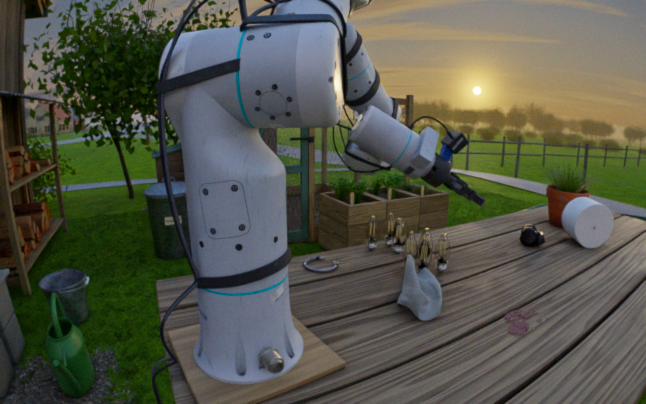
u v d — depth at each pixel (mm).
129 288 2180
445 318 598
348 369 472
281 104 358
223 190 377
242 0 356
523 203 4686
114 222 3583
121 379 1350
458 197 4915
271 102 357
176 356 474
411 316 608
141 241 3052
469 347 513
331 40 339
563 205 1067
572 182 1052
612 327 522
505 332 545
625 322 531
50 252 2662
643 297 609
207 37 355
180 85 351
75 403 1155
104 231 3279
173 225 2628
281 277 443
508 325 565
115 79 4369
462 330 559
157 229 2624
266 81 344
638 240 958
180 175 3409
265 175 394
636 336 485
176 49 355
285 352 456
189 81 349
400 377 454
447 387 430
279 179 415
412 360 503
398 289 707
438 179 849
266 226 407
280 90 347
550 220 1134
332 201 2788
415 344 527
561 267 788
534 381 424
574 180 1040
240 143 388
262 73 342
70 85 3806
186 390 413
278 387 419
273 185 405
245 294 410
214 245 393
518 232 1056
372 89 837
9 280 1835
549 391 400
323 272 781
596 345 480
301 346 494
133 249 2855
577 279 719
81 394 1199
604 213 877
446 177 846
